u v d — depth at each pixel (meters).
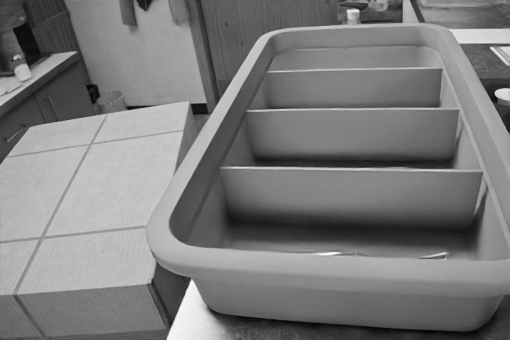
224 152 0.462
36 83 1.883
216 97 3.296
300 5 2.779
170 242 0.308
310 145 0.519
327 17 2.789
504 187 0.324
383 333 0.326
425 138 0.479
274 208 0.432
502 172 0.330
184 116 1.492
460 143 0.459
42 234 1.049
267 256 0.284
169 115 1.516
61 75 2.087
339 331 0.334
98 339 0.991
